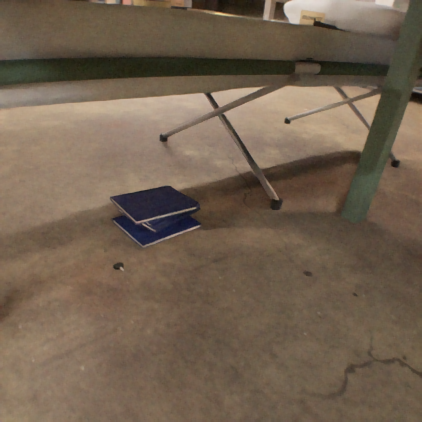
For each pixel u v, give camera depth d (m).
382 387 0.544
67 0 0.465
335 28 1.069
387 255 0.876
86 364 0.529
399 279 0.795
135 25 0.542
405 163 1.522
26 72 0.453
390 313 0.695
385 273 0.810
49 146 1.256
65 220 0.860
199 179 1.142
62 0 0.461
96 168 1.135
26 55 0.475
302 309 0.683
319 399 0.518
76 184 1.027
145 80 0.606
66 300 0.637
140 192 0.912
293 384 0.537
